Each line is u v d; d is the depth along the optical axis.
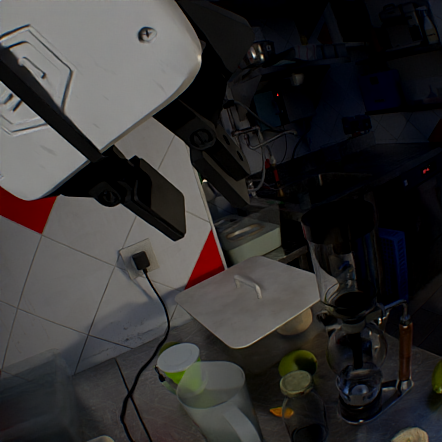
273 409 0.533
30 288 0.745
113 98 0.100
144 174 0.169
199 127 0.131
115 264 0.841
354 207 0.380
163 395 0.645
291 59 1.800
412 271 1.878
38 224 0.741
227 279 0.863
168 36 0.089
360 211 0.362
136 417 0.592
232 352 0.735
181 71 0.097
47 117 0.097
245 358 0.702
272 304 0.689
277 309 0.666
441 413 0.388
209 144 0.139
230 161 0.153
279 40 2.054
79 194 0.157
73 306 0.800
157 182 0.177
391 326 1.793
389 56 2.041
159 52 0.092
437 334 1.562
